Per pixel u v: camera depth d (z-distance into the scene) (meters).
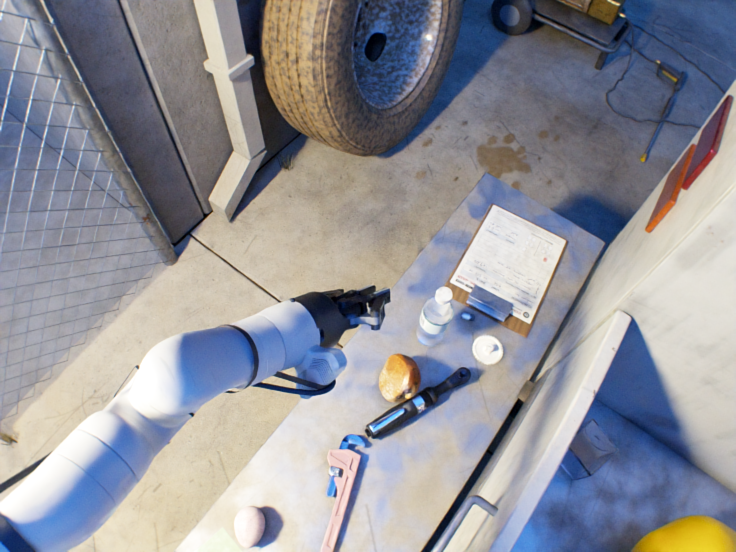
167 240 1.706
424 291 1.145
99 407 1.531
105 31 1.096
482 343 1.082
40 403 1.525
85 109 1.118
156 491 1.415
